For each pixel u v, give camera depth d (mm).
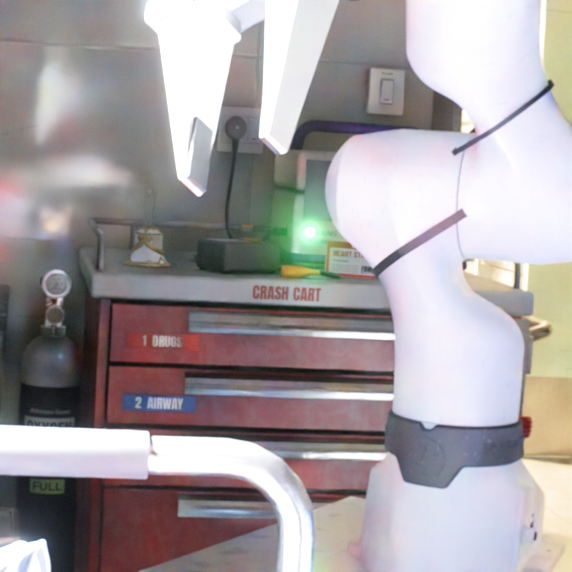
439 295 1276
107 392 2283
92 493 2306
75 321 2826
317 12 566
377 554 1312
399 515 1297
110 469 952
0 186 2779
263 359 2313
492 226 1257
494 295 2366
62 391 2478
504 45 1214
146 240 2410
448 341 1270
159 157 2822
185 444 965
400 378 1307
